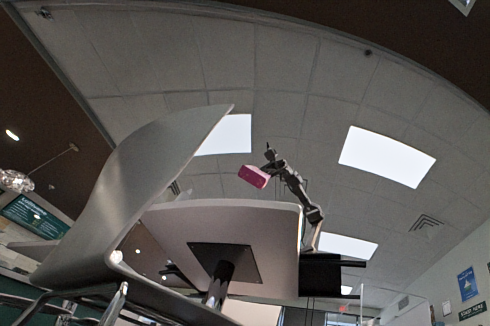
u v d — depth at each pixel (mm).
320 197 2358
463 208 2460
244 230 400
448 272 3628
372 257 3930
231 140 1095
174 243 355
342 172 1964
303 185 2087
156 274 3178
